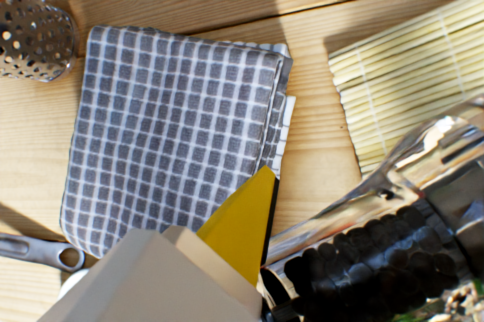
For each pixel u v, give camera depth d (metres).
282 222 0.303
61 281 0.405
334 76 0.275
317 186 0.291
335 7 0.285
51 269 0.411
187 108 0.266
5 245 0.416
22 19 0.329
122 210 0.286
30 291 0.424
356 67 0.269
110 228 0.291
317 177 0.291
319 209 0.291
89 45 0.283
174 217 0.264
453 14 0.245
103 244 0.293
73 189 0.294
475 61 0.241
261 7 0.310
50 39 0.358
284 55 0.262
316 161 0.292
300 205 0.297
